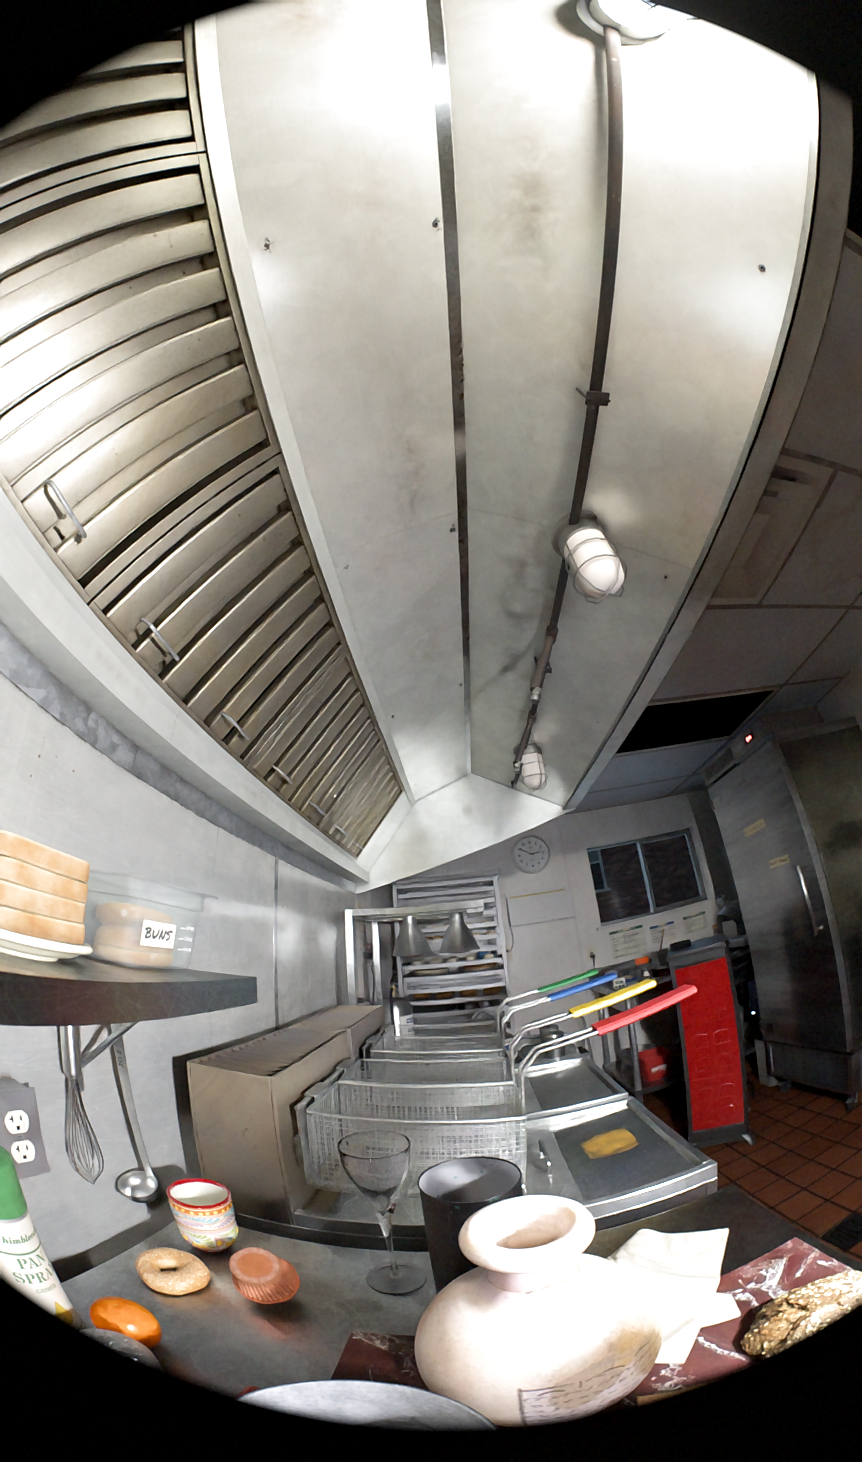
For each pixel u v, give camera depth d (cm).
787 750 163.1
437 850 191.8
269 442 53.4
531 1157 45.6
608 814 319.1
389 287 42.7
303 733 98.4
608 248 31.9
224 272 29.8
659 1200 25.6
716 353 39.9
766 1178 58.2
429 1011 211.8
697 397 47.2
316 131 17.0
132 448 35.8
